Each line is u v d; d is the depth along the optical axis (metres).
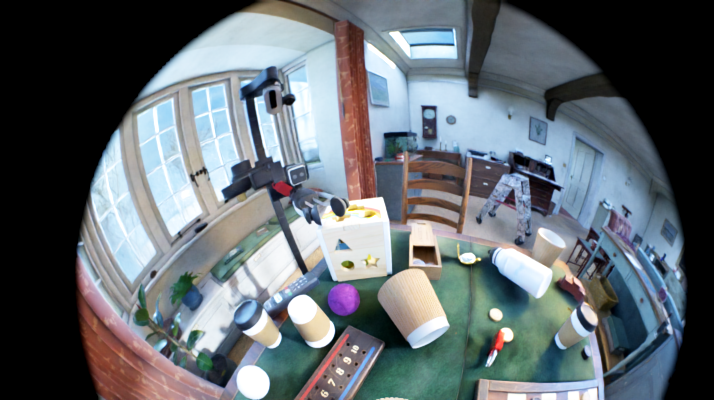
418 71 1.669
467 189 0.764
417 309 0.264
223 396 0.222
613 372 0.336
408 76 1.832
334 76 0.829
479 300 0.360
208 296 0.861
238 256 1.061
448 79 1.646
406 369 0.275
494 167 2.323
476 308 0.346
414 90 2.059
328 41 0.473
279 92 0.264
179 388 0.325
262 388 0.224
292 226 1.489
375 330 0.335
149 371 0.188
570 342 0.204
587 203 1.888
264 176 0.337
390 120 1.904
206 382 0.523
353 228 0.340
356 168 1.358
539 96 1.012
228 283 0.965
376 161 1.741
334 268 0.409
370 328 0.339
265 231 1.267
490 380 0.224
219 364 0.746
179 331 0.622
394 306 0.286
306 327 0.258
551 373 0.208
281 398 0.240
